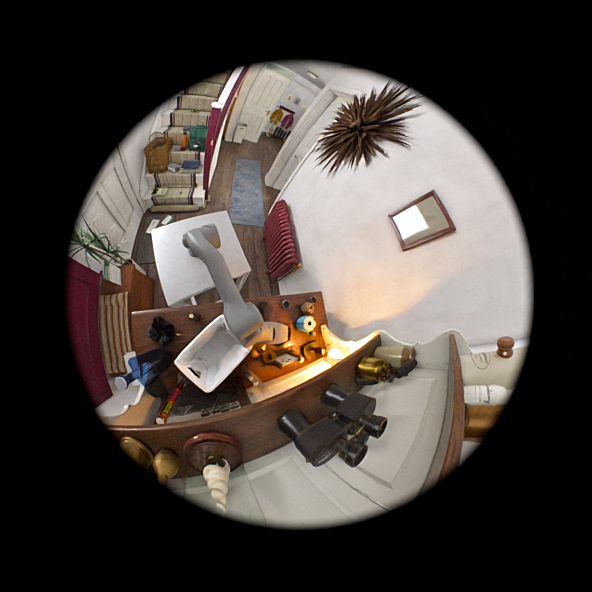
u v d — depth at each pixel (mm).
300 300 729
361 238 756
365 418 155
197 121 528
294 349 647
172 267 462
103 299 340
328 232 985
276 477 104
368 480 69
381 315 699
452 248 338
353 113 377
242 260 677
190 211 1246
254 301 589
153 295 914
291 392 229
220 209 1500
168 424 95
